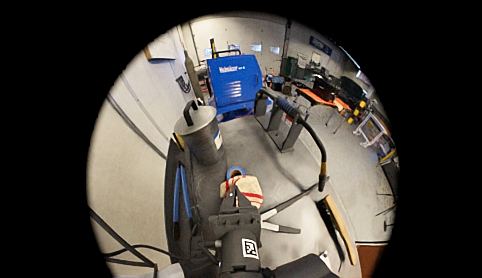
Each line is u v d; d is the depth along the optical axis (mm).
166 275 67
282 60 3091
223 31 1512
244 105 858
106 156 108
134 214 186
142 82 228
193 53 2014
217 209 263
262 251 212
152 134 355
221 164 325
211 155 286
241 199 151
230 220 121
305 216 239
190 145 228
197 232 237
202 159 289
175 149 378
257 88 756
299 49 2426
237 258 83
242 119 433
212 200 274
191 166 324
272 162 319
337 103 904
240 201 146
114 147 138
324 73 3569
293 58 2832
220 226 119
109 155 119
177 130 192
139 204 219
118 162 155
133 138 226
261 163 319
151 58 213
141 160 267
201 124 190
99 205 72
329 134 1624
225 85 648
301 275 52
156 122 395
